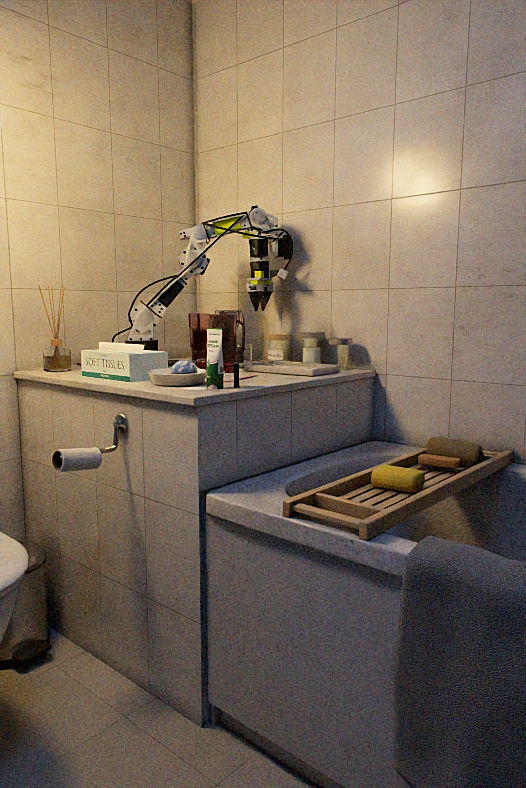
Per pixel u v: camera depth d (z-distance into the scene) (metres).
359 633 1.069
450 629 0.921
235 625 1.282
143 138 2.036
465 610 0.900
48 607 1.800
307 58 1.845
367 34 1.706
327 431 1.644
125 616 1.534
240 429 1.378
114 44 1.922
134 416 1.420
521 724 0.844
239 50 2.017
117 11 1.920
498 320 1.548
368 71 1.716
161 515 1.392
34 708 1.445
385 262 1.742
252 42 1.978
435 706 0.954
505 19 1.465
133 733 1.359
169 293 1.828
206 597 1.358
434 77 1.593
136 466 1.436
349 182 1.793
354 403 1.734
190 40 2.147
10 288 1.741
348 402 1.710
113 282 1.999
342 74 1.771
